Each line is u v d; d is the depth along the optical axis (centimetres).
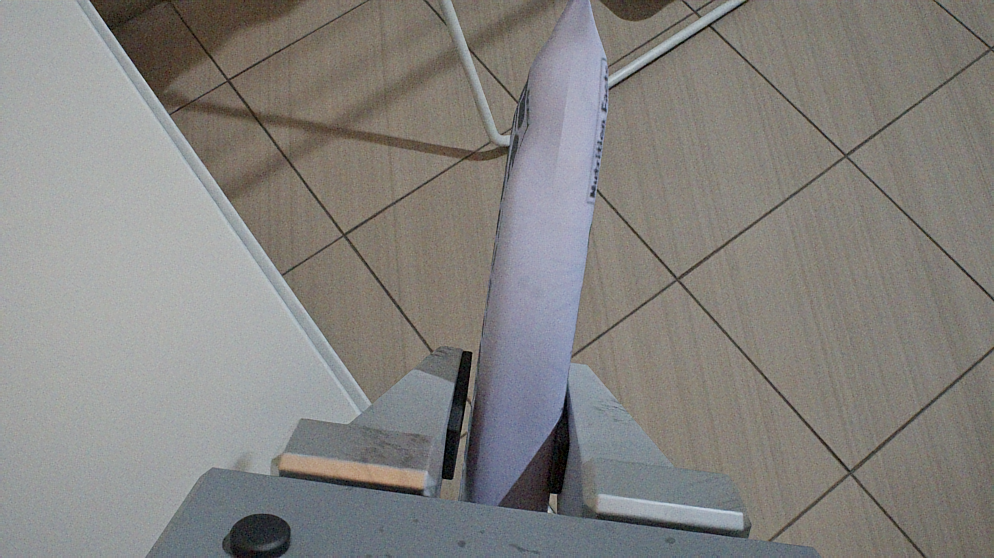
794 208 122.6
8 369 26.4
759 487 107.5
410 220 122.5
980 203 122.7
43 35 31.4
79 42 31.2
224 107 130.3
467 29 135.5
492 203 123.4
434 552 8.9
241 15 137.1
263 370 26.3
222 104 130.5
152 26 136.5
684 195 123.6
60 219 28.4
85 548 24.3
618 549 9.3
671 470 11.4
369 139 127.8
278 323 26.9
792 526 105.6
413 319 116.7
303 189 124.7
